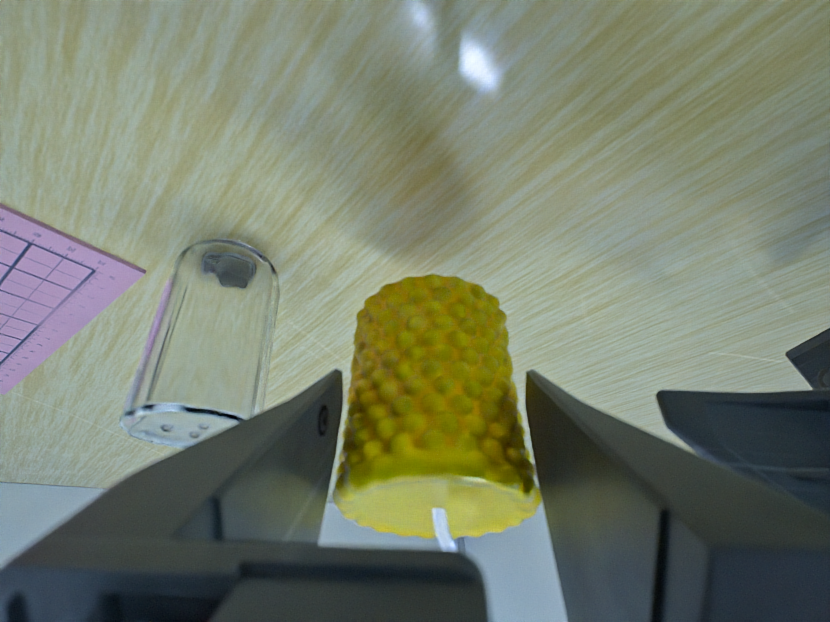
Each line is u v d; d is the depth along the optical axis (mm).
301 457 93
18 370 278
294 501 90
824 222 208
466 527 134
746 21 127
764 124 158
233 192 169
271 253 201
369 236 196
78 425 377
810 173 180
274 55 127
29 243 182
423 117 147
